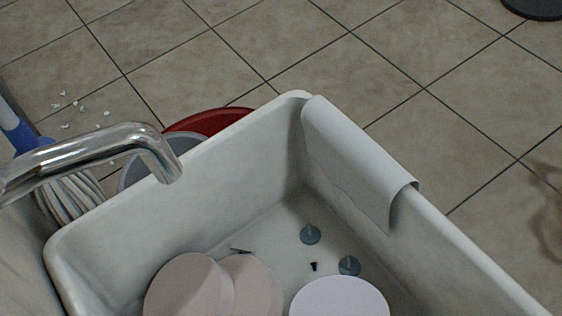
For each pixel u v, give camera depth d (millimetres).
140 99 1630
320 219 963
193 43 1758
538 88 1484
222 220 912
